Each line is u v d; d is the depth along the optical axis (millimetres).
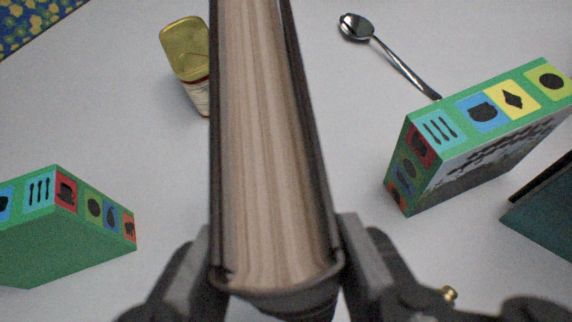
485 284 277
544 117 220
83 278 328
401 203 310
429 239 302
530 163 325
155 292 73
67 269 319
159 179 375
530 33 409
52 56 518
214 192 85
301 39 459
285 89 116
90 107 448
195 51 355
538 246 286
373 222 317
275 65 123
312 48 447
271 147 104
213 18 121
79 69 493
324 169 84
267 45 130
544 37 403
